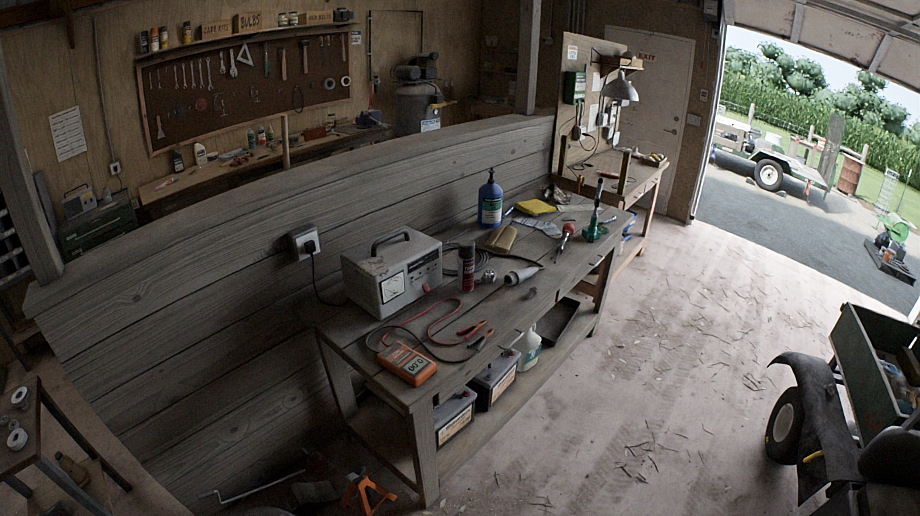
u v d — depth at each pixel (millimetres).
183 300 994
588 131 2753
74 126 1727
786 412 1570
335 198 1352
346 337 1216
